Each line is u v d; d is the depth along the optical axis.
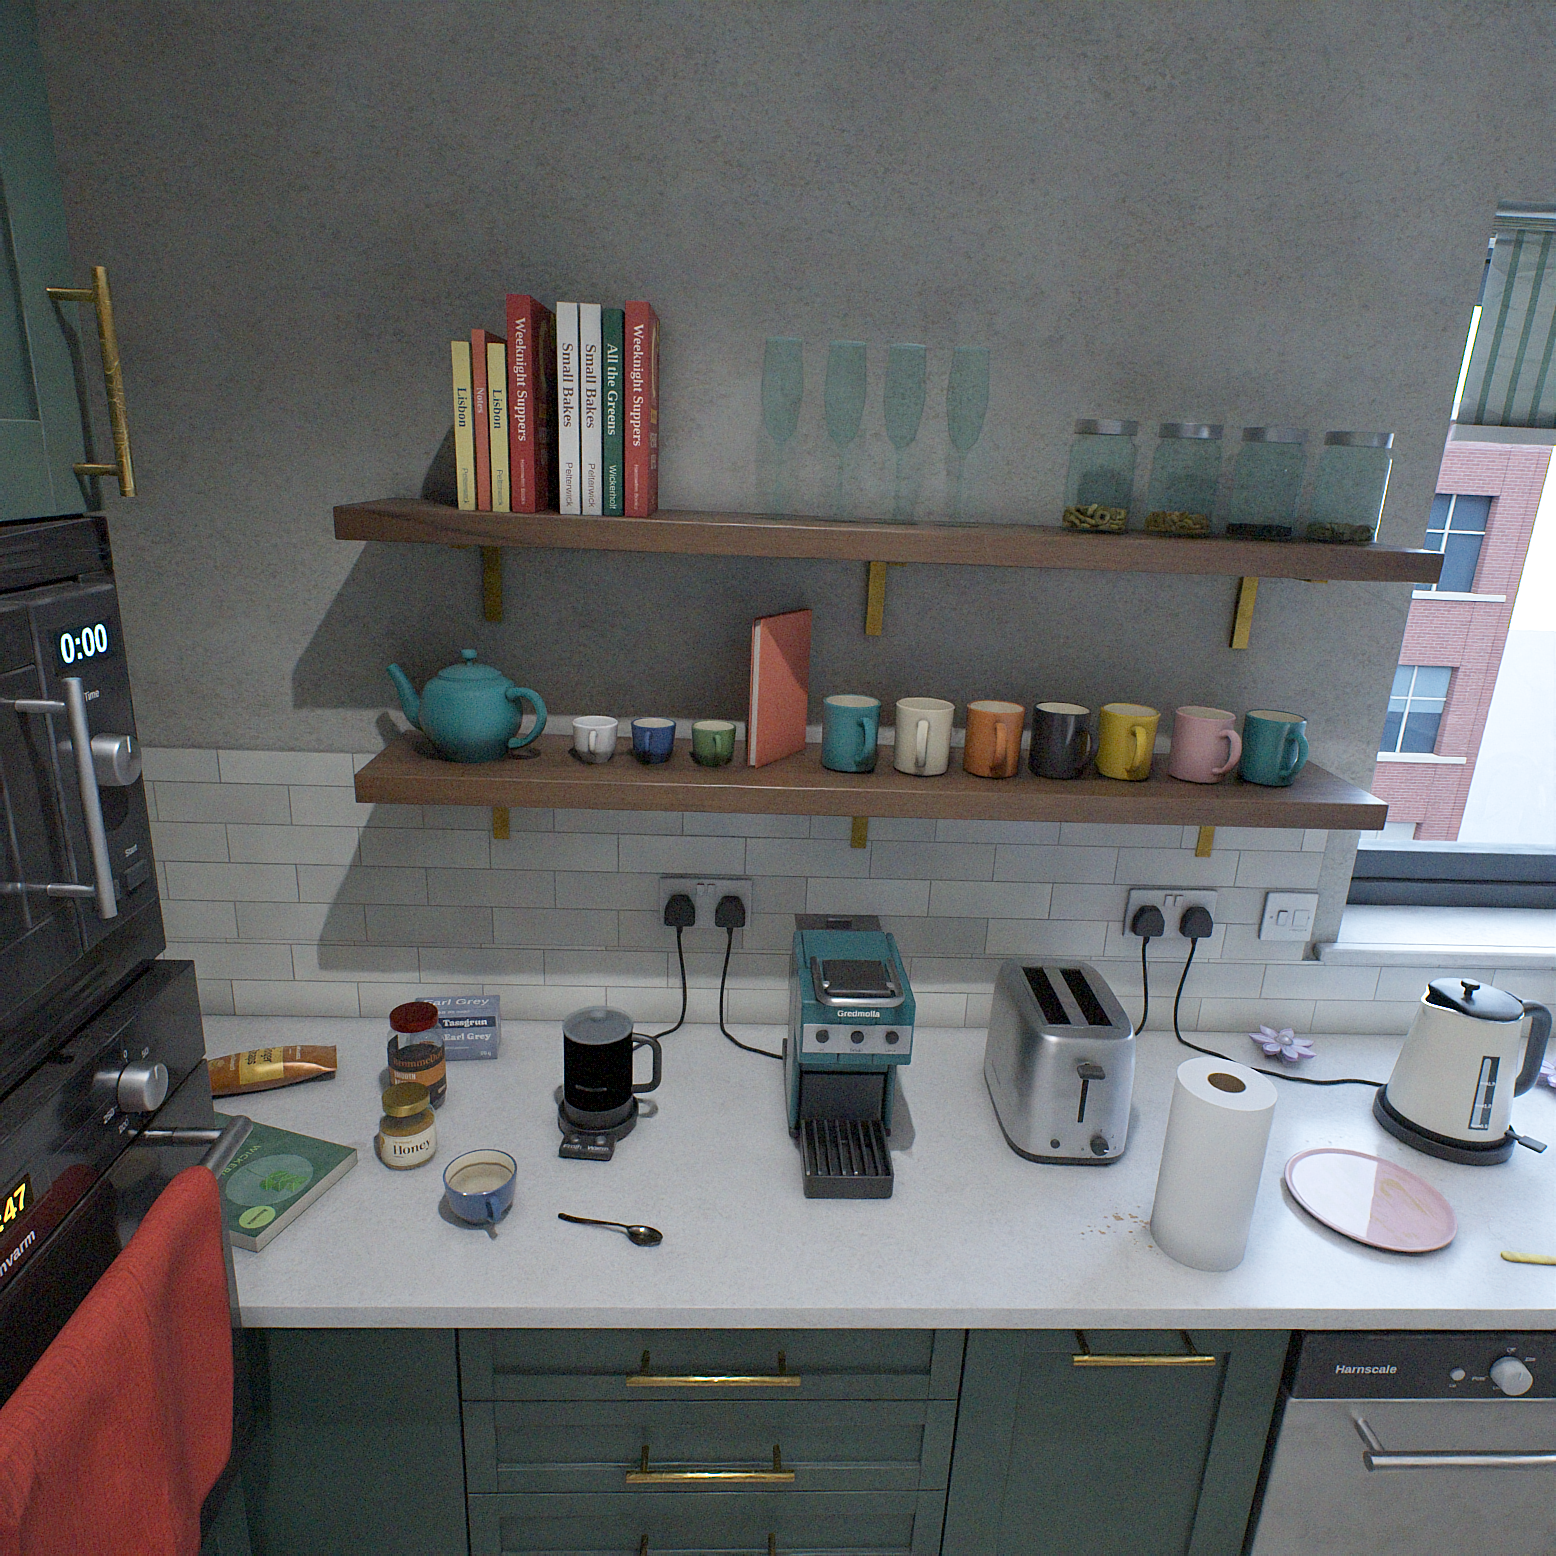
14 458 0.777
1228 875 1.740
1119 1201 1.397
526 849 1.675
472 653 1.454
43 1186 0.795
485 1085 1.583
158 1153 0.960
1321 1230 1.361
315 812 1.642
